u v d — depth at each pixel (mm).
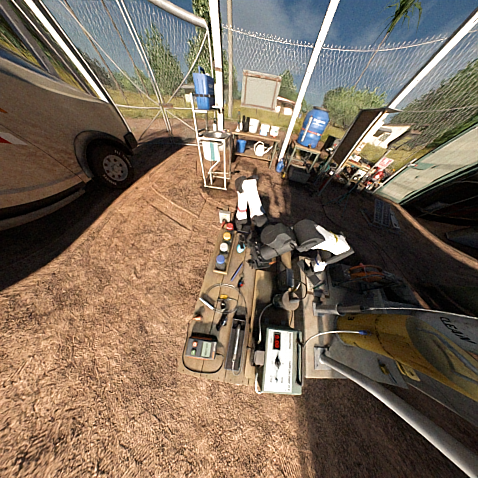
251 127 2220
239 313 602
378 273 670
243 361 493
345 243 350
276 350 414
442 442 259
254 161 2984
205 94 1018
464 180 2376
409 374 395
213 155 1534
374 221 2007
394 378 581
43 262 1107
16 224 942
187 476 583
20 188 940
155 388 740
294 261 1068
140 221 1563
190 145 3316
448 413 846
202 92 1005
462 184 2435
